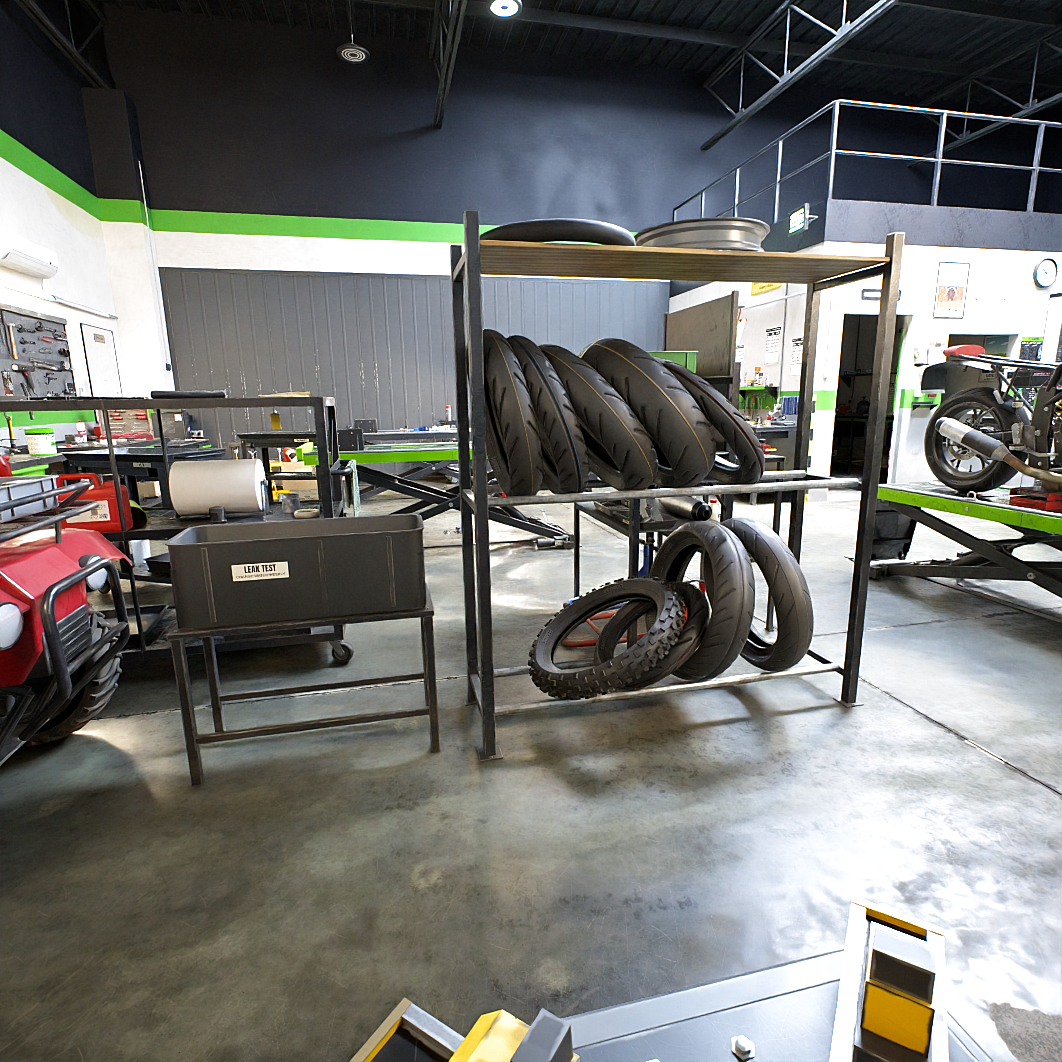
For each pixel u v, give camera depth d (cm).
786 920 142.5
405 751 214.0
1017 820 174.5
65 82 692.7
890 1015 41.6
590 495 204.8
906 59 887.0
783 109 963.5
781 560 218.7
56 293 643.4
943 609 345.6
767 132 965.1
